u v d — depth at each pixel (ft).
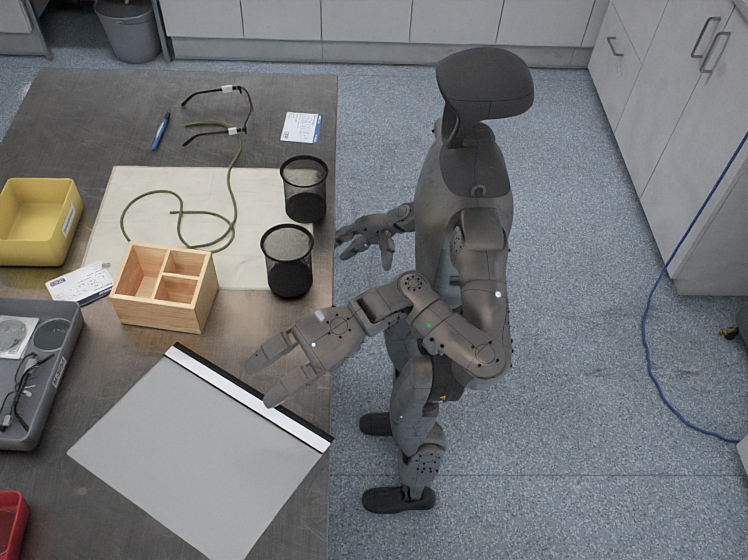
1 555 2.856
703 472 6.390
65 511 2.997
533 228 8.372
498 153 3.375
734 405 6.868
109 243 4.014
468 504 6.106
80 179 4.360
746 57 6.148
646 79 8.180
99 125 4.715
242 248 4.029
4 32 10.050
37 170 4.399
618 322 7.488
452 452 6.423
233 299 3.786
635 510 6.129
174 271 3.703
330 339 2.959
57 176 4.370
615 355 7.205
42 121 4.719
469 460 6.378
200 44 10.254
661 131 7.778
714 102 6.671
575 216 8.536
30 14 9.678
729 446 6.573
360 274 7.791
